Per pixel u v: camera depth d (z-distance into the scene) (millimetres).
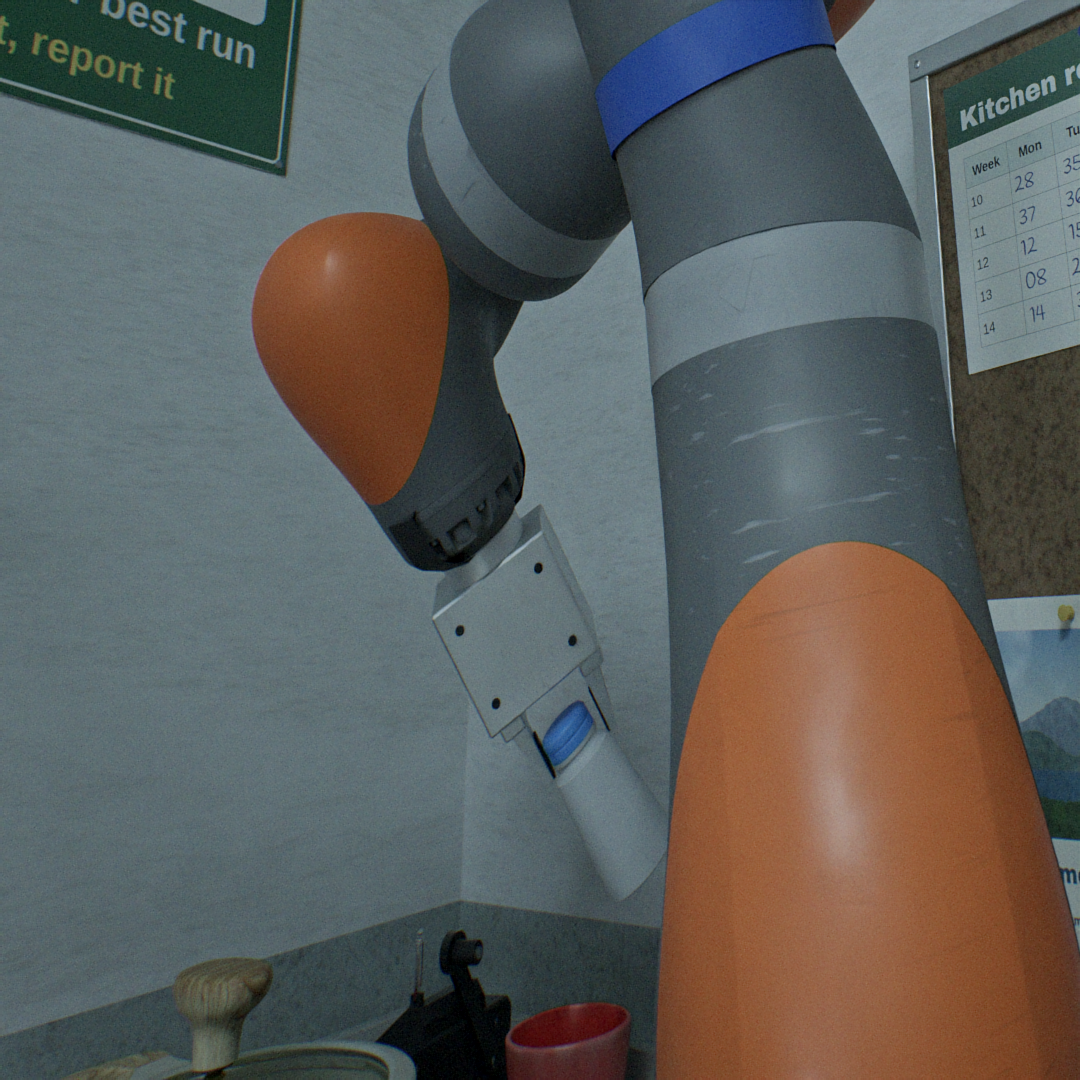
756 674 342
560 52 550
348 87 1255
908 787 318
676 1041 322
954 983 294
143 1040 916
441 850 1172
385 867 1117
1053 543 791
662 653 1049
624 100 433
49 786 895
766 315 400
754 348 398
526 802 1139
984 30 909
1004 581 811
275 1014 1005
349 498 1161
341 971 1061
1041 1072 296
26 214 959
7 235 944
